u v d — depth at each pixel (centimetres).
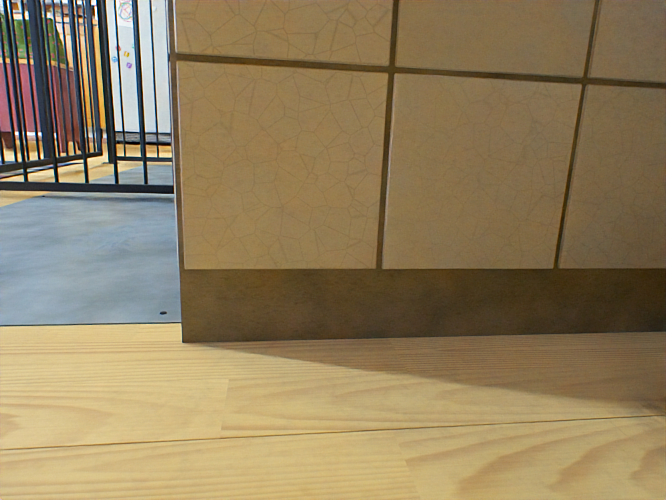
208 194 34.3
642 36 35.8
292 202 35.3
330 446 25.5
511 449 25.9
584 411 29.8
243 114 33.3
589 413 29.6
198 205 34.4
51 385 30.3
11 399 28.6
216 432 26.3
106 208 92.5
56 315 40.8
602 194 38.5
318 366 34.1
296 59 32.8
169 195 112.8
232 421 27.4
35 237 67.5
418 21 33.3
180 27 31.3
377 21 32.9
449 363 35.4
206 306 36.5
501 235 38.2
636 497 22.7
